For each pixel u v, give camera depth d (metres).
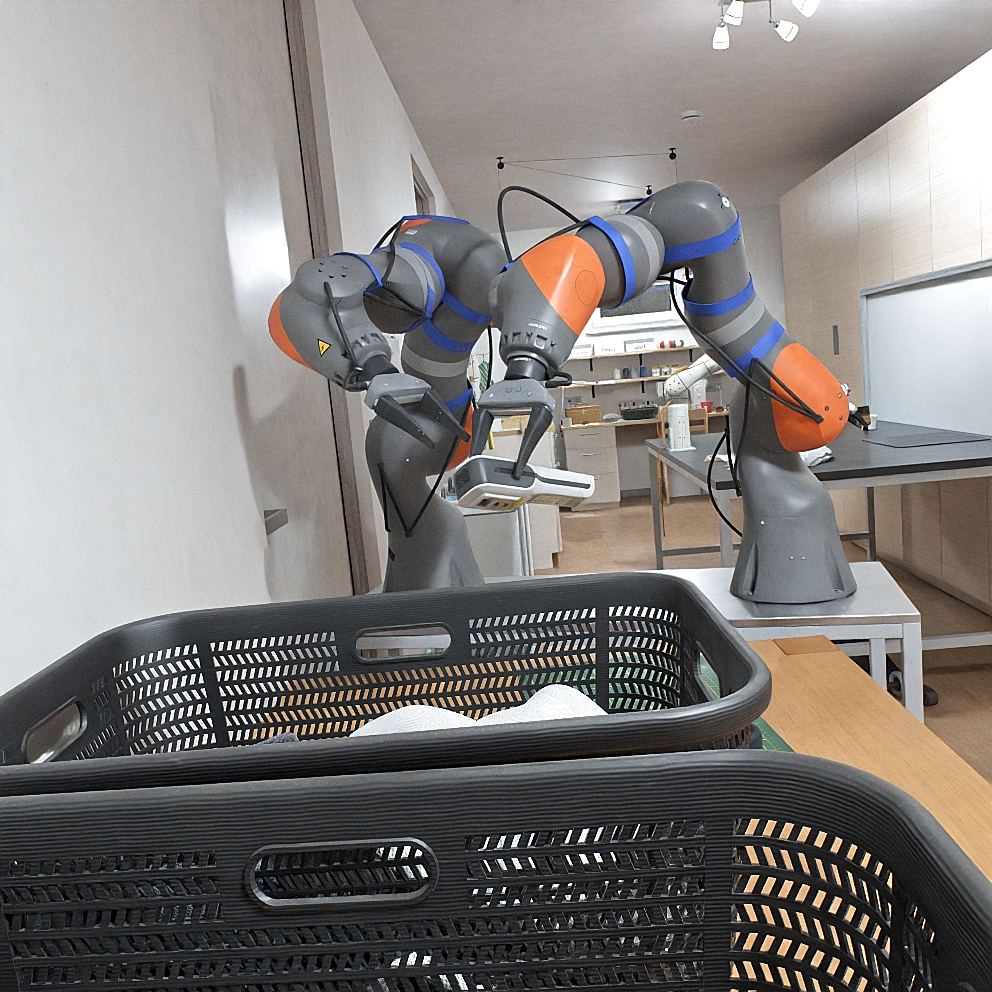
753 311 1.595
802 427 1.634
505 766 0.495
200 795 0.502
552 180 6.123
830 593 1.674
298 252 2.284
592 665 0.931
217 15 1.792
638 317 8.305
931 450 3.255
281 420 1.997
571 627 0.930
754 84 4.346
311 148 2.409
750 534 1.744
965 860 0.363
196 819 0.501
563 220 7.817
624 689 0.928
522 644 0.932
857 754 1.059
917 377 4.157
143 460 1.098
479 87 4.002
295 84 2.371
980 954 0.332
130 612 1.028
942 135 3.830
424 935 0.496
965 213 3.698
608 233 1.362
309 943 0.501
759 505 1.719
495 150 5.156
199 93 1.414
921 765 1.015
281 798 0.497
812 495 1.692
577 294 1.248
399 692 1.429
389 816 0.494
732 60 3.957
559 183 6.244
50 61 0.954
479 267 1.587
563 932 0.491
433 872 0.492
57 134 0.956
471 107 4.288
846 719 1.160
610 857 0.487
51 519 0.880
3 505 0.803
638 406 8.270
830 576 1.703
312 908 0.497
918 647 1.552
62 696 0.781
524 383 1.219
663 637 0.896
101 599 0.964
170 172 1.266
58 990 0.511
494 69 3.784
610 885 0.488
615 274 1.376
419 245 1.522
